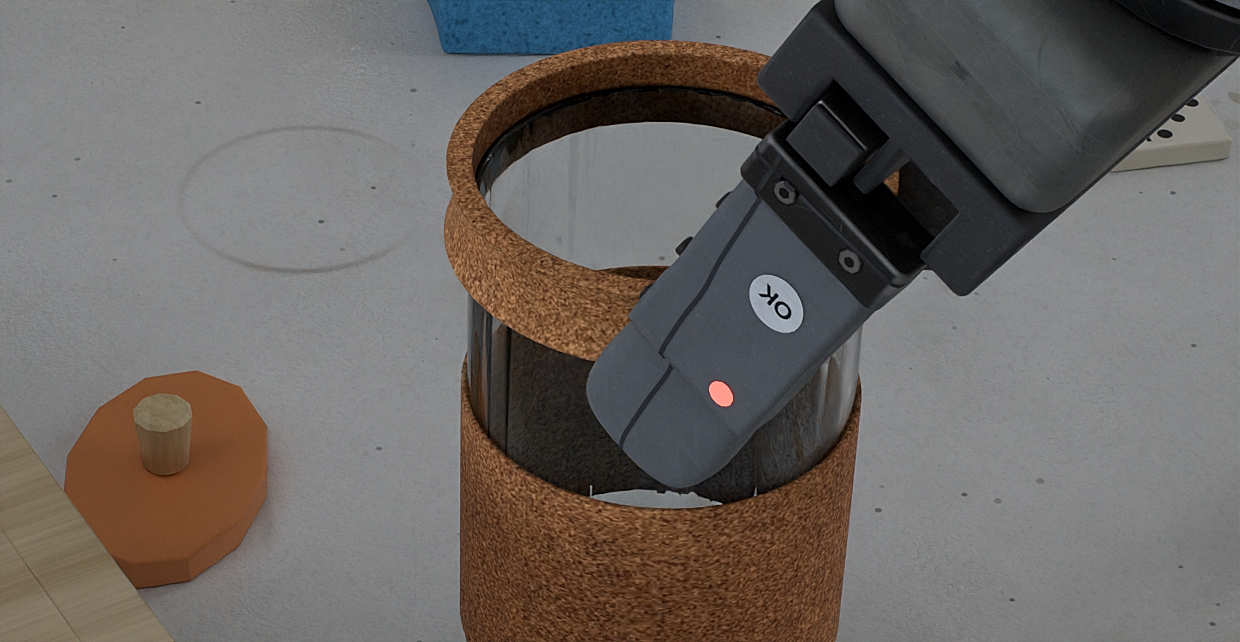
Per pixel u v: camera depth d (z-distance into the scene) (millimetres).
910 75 504
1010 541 763
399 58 919
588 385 582
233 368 806
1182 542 764
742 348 549
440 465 779
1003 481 780
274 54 919
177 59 915
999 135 498
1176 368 817
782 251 532
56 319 820
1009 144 498
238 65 914
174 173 871
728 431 566
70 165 873
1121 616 743
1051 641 736
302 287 833
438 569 750
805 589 641
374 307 827
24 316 820
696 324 552
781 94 522
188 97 900
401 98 903
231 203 861
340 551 754
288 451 782
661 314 556
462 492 651
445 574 749
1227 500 777
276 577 746
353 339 817
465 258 607
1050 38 487
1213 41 497
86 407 792
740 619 633
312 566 749
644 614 628
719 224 538
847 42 510
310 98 902
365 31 929
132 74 909
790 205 525
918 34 499
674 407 570
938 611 743
